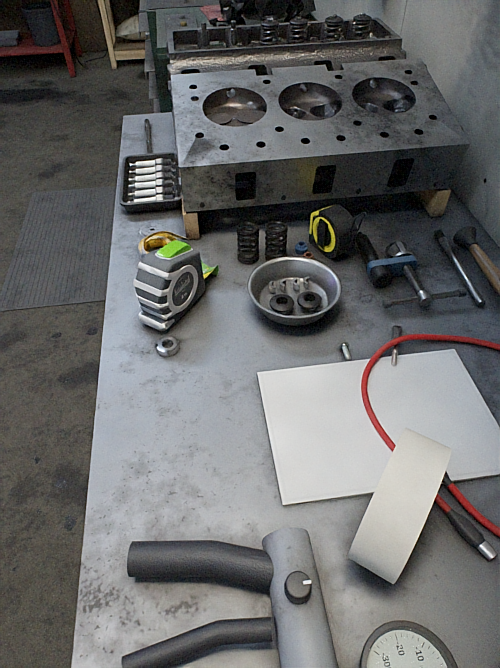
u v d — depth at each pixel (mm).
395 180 698
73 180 2618
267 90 700
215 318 599
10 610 1189
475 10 687
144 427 492
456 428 482
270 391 516
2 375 1698
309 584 342
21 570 1253
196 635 345
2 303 1946
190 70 776
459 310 602
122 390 525
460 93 746
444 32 772
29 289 2004
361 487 441
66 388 1654
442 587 386
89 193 2516
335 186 675
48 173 2674
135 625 371
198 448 475
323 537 414
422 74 726
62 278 2047
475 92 708
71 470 1444
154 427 492
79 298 1961
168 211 764
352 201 776
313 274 622
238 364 547
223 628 347
